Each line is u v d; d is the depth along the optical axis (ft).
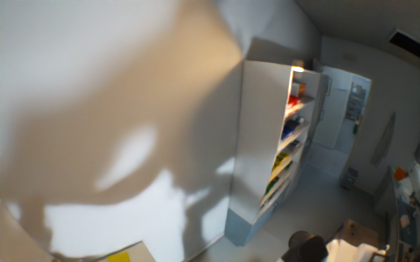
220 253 4.837
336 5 2.707
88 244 1.721
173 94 2.149
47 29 0.684
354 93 18.722
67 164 1.345
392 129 4.687
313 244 1.145
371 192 6.288
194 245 4.305
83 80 1.252
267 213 4.969
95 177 1.677
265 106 2.840
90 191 1.655
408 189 3.061
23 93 0.715
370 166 6.338
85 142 1.477
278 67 2.402
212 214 4.240
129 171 2.044
